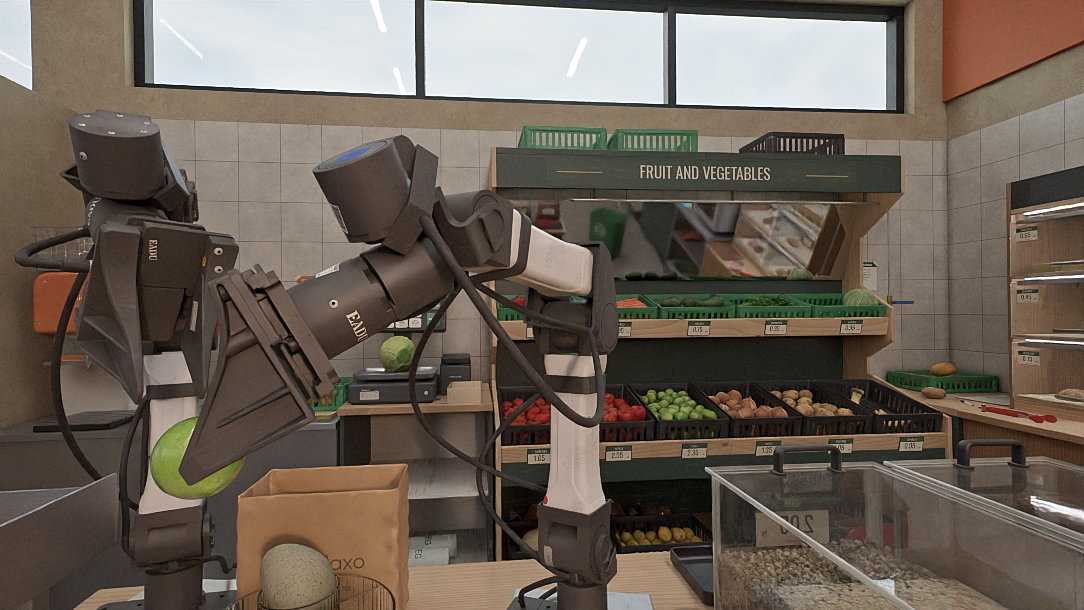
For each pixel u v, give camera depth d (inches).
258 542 25.65
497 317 99.28
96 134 16.22
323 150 108.28
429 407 85.99
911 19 123.58
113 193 17.26
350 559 26.09
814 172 101.25
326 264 108.11
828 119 120.32
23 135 89.89
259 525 25.66
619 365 113.71
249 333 12.58
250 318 12.37
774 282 117.72
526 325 98.48
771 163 100.34
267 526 25.69
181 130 105.42
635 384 105.43
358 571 26.12
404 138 14.96
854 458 92.45
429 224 14.20
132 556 26.15
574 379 24.69
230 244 16.87
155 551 26.10
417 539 96.46
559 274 22.56
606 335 24.78
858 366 114.62
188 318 17.50
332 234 108.30
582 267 24.01
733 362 116.49
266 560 20.32
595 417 17.20
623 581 32.14
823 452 91.85
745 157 99.83
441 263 15.28
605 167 96.86
